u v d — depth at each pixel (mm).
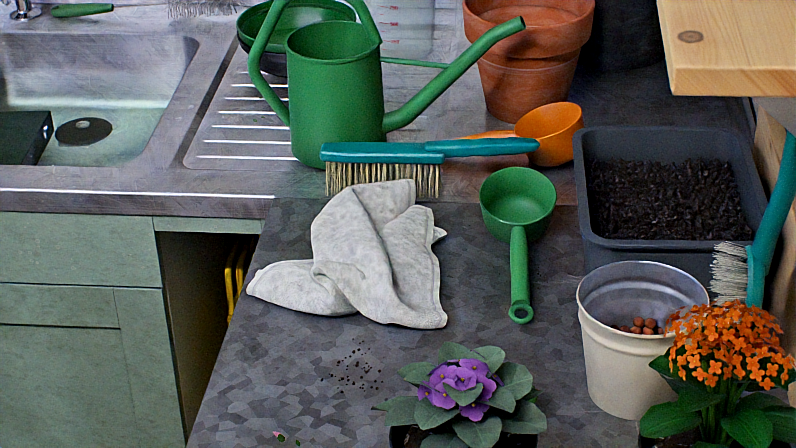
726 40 858
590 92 1950
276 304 1516
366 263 1489
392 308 1444
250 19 2102
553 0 1902
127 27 2205
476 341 1446
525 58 1786
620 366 1285
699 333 1064
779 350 1047
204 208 1741
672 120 1868
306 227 1656
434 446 1101
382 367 1412
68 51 2214
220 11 2218
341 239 1521
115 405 1960
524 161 1781
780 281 1408
